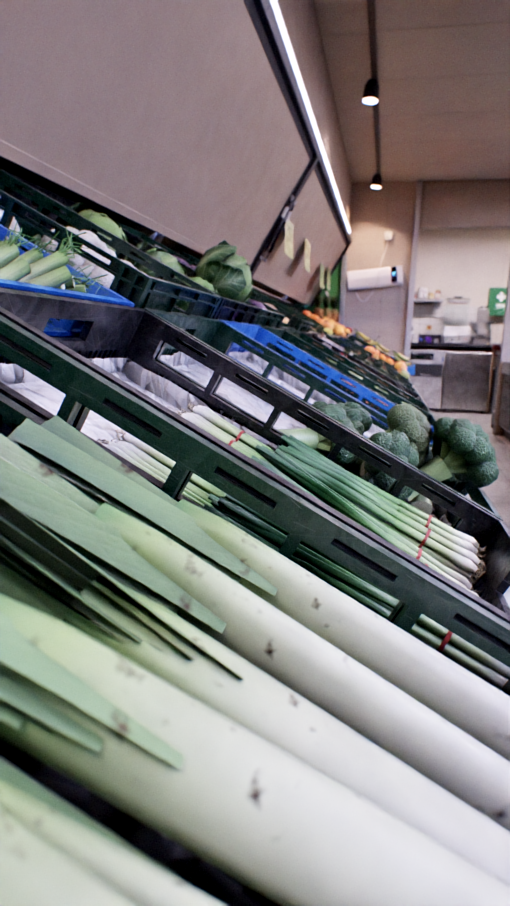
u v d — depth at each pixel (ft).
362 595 1.588
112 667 0.679
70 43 4.092
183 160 6.495
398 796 0.863
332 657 1.023
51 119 4.355
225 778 0.651
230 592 1.040
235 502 1.659
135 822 0.826
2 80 3.772
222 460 1.433
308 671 1.020
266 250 11.088
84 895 0.461
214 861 0.647
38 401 2.006
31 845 0.469
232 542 1.289
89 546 1.038
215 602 1.034
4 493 1.045
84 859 0.539
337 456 2.999
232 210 8.698
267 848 0.639
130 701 0.661
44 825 0.547
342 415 3.038
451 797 0.906
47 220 2.880
